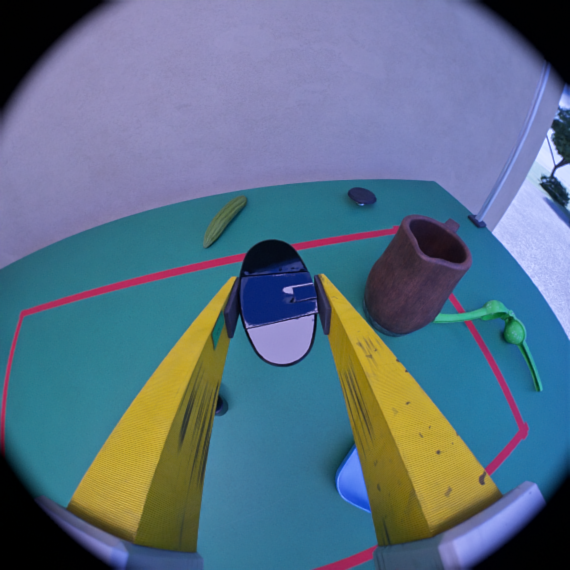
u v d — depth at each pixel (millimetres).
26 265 399
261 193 598
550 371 280
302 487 209
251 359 318
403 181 729
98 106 345
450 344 340
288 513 186
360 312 377
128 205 619
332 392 293
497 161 913
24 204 396
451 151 810
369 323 364
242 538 157
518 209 2900
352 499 182
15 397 187
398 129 686
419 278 237
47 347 274
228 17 293
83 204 534
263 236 484
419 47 416
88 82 278
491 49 363
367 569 122
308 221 526
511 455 195
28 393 206
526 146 836
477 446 222
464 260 231
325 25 357
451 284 232
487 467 194
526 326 360
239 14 294
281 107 548
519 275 470
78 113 326
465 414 259
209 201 568
